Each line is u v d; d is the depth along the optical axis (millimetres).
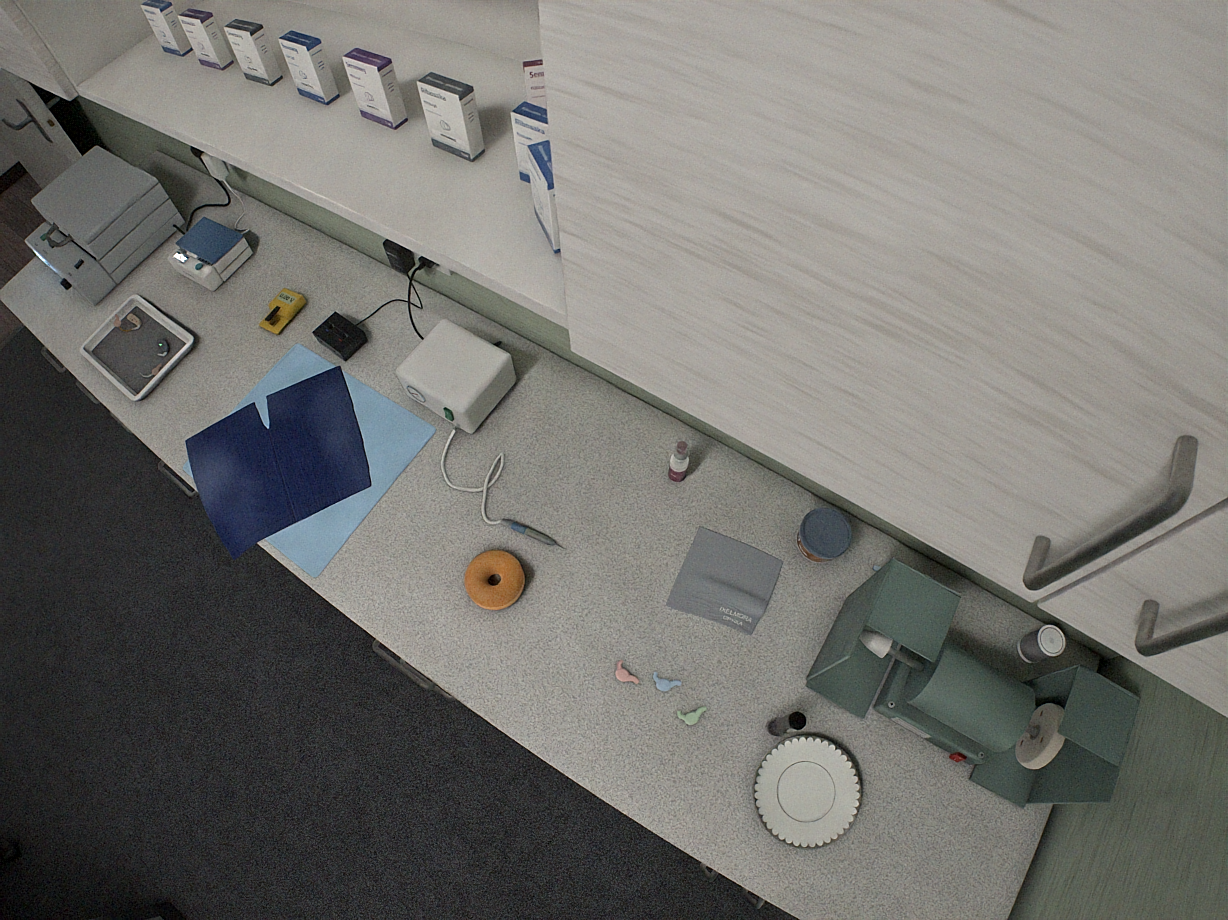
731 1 226
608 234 381
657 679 954
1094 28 163
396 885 1546
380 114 619
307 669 1798
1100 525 331
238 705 1741
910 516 435
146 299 1295
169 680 1762
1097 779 737
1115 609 377
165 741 1680
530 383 1192
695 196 320
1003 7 175
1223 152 166
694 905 1541
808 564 1043
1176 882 574
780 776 888
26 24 632
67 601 1855
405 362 1103
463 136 576
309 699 1760
